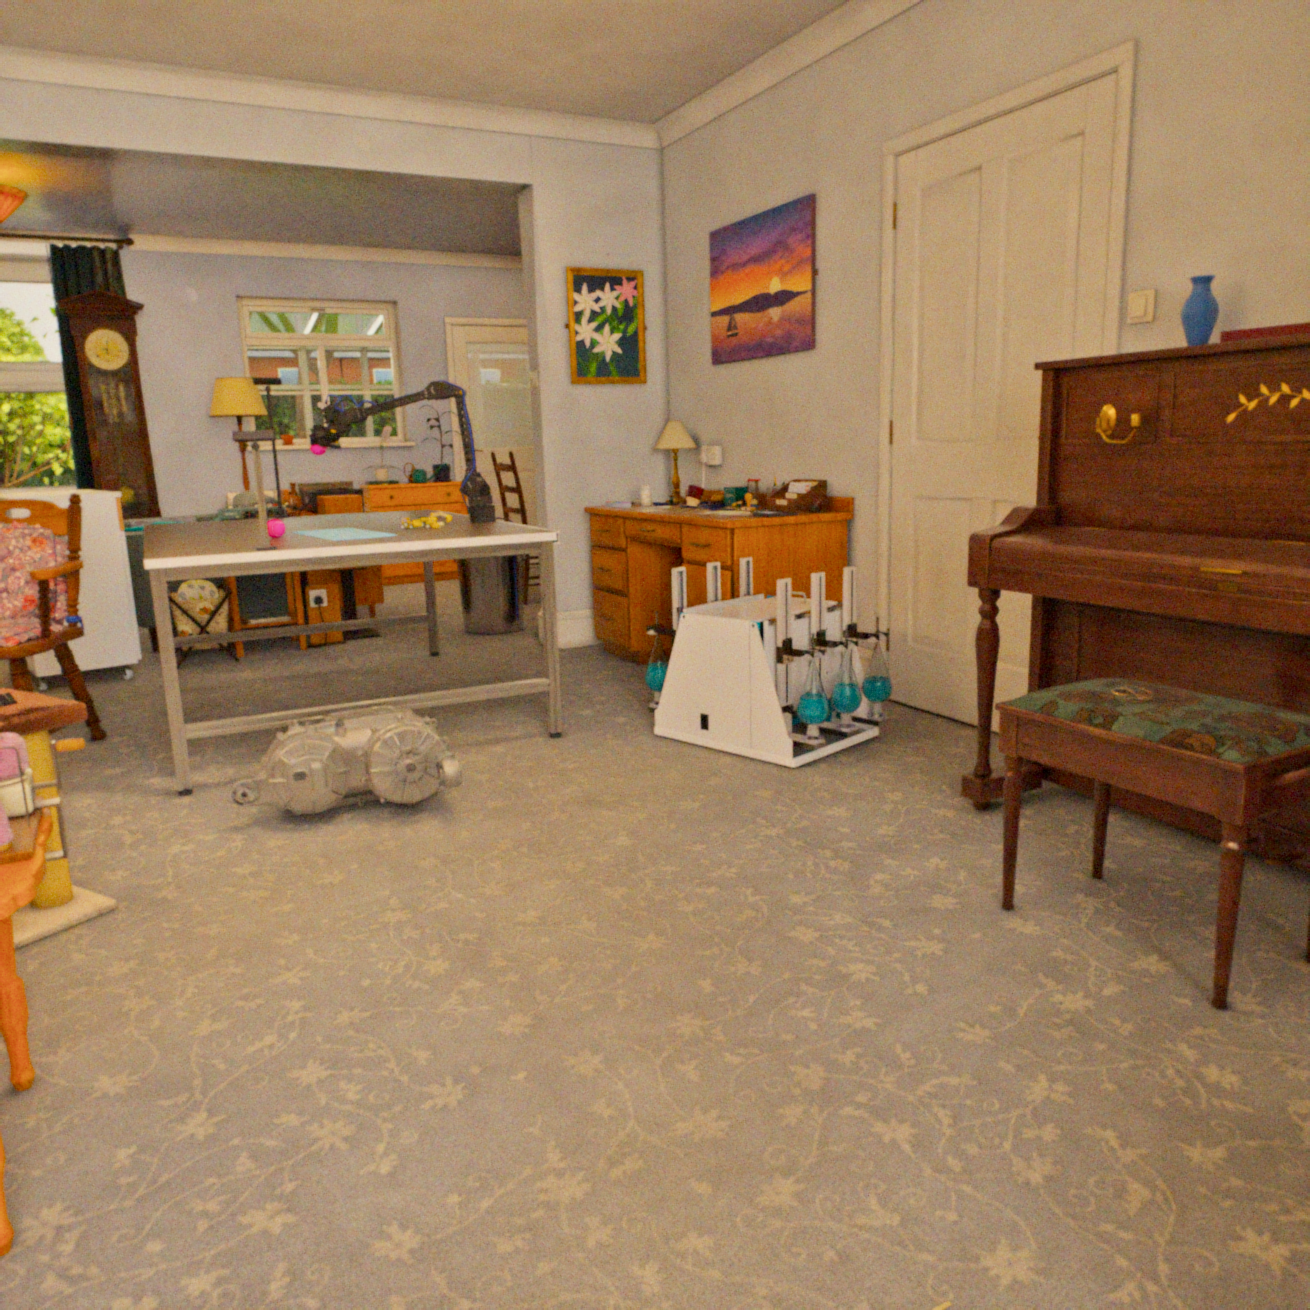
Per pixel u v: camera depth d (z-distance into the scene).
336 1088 1.742
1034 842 2.694
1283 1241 1.354
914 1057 1.779
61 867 2.428
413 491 8.188
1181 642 2.575
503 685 3.667
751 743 3.455
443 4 3.687
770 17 3.888
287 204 6.567
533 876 2.577
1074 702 2.113
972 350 3.565
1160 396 2.534
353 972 2.128
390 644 5.728
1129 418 2.619
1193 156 2.765
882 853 2.653
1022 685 3.533
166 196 6.273
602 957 2.159
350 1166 1.550
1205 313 2.642
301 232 7.410
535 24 3.886
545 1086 1.730
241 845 2.841
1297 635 2.315
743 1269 1.335
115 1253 1.395
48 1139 1.633
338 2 3.644
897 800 3.035
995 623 2.815
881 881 2.486
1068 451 2.798
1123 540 2.484
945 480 3.743
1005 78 3.287
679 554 4.993
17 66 4.010
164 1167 1.561
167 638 3.170
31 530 3.805
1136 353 2.530
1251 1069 1.717
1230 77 2.653
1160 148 2.847
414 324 8.341
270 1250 1.392
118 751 3.792
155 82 4.222
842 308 4.140
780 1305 1.278
